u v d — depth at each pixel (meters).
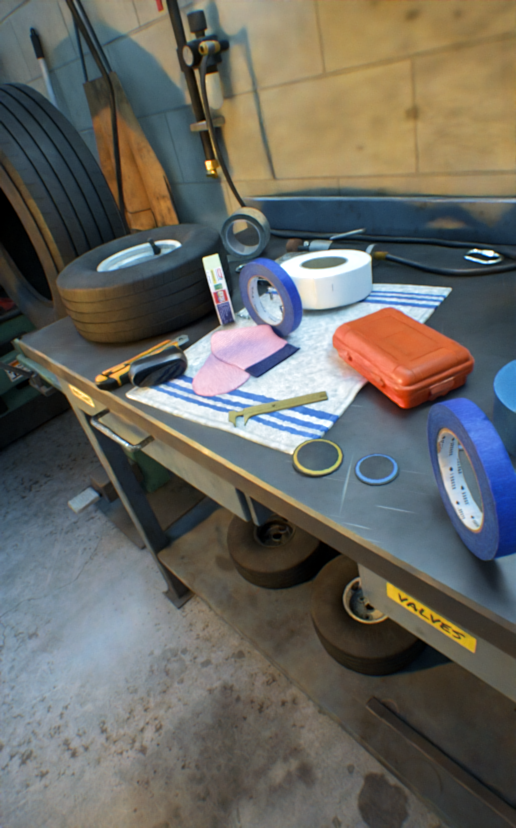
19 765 1.163
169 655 1.318
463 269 0.799
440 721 0.872
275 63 1.057
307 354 0.691
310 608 1.027
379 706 0.906
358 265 0.768
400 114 0.924
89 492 1.725
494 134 0.828
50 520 1.874
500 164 0.847
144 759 1.119
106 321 0.825
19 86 1.151
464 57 0.799
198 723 1.159
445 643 0.459
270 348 0.717
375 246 0.904
